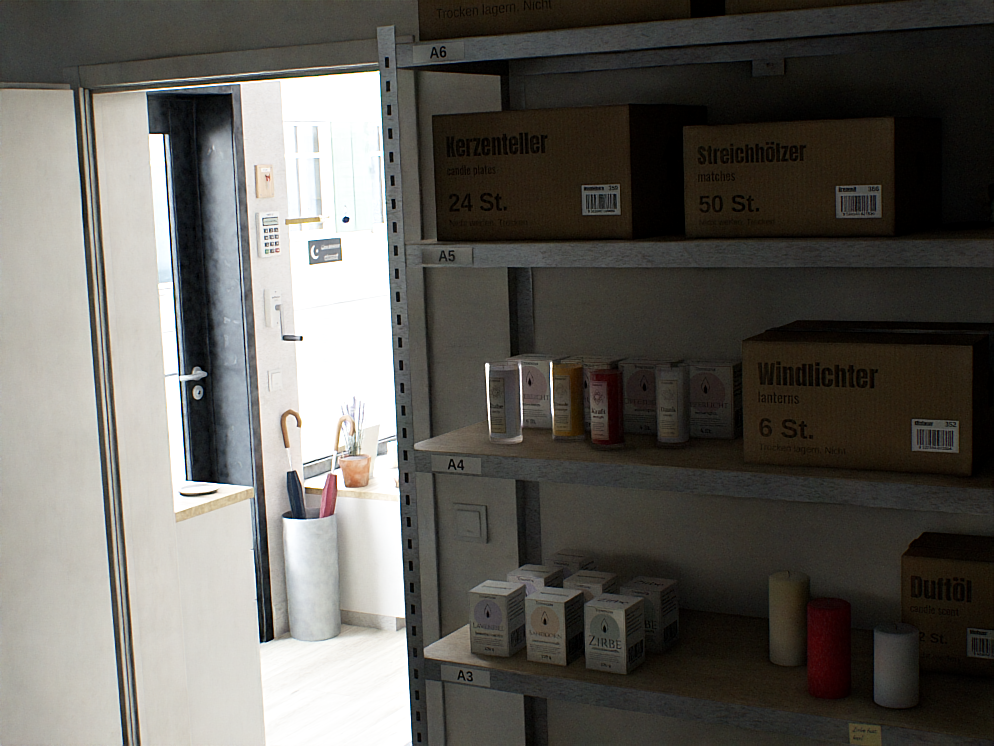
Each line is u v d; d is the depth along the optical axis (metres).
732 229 2.397
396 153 2.599
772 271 2.785
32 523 3.442
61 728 3.537
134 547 3.738
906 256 2.201
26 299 3.402
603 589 2.740
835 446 2.363
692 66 2.805
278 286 5.858
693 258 2.363
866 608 2.785
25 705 3.444
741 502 2.877
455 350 3.141
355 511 5.940
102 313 3.615
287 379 5.927
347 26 3.161
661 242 2.388
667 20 2.333
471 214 2.615
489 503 3.152
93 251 3.586
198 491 4.305
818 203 2.322
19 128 3.364
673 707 2.488
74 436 3.538
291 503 5.900
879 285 2.691
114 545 3.681
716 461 2.461
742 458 2.477
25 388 3.410
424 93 3.093
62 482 3.512
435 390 3.179
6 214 3.344
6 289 3.353
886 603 2.765
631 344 2.944
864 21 2.183
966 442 2.267
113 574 3.691
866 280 2.702
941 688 2.459
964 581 2.490
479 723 3.241
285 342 5.908
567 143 2.503
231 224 5.638
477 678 2.668
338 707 5.109
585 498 3.040
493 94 3.016
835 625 2.415
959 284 2.623
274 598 5.900
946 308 2.639
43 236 3.435
